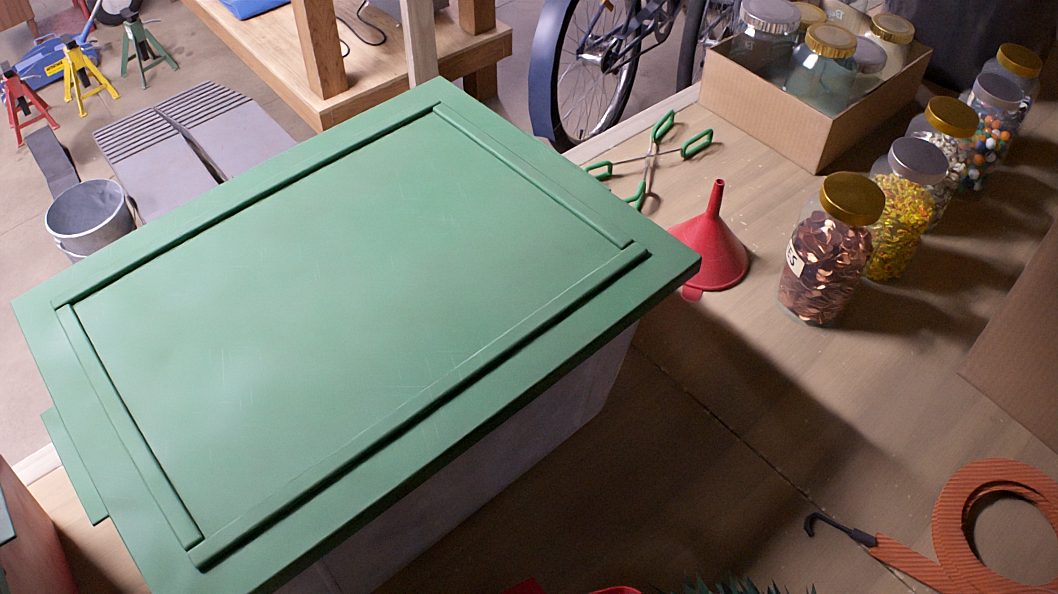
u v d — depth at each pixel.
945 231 0.980
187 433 0.510
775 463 0.750
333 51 2.090
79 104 2.571
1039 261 0.670
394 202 0.669
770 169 1.057
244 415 0.522
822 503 0.719
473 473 0.743
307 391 0.537
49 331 0.567
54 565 0.596
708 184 1.032
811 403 0.798
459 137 0.731
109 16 2.987
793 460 0.752
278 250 0.629
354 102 2.206
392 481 0.491
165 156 2.173
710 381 0.817
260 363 0.552
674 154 1.074
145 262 0.619
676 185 1.030
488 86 2.600
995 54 1.132
